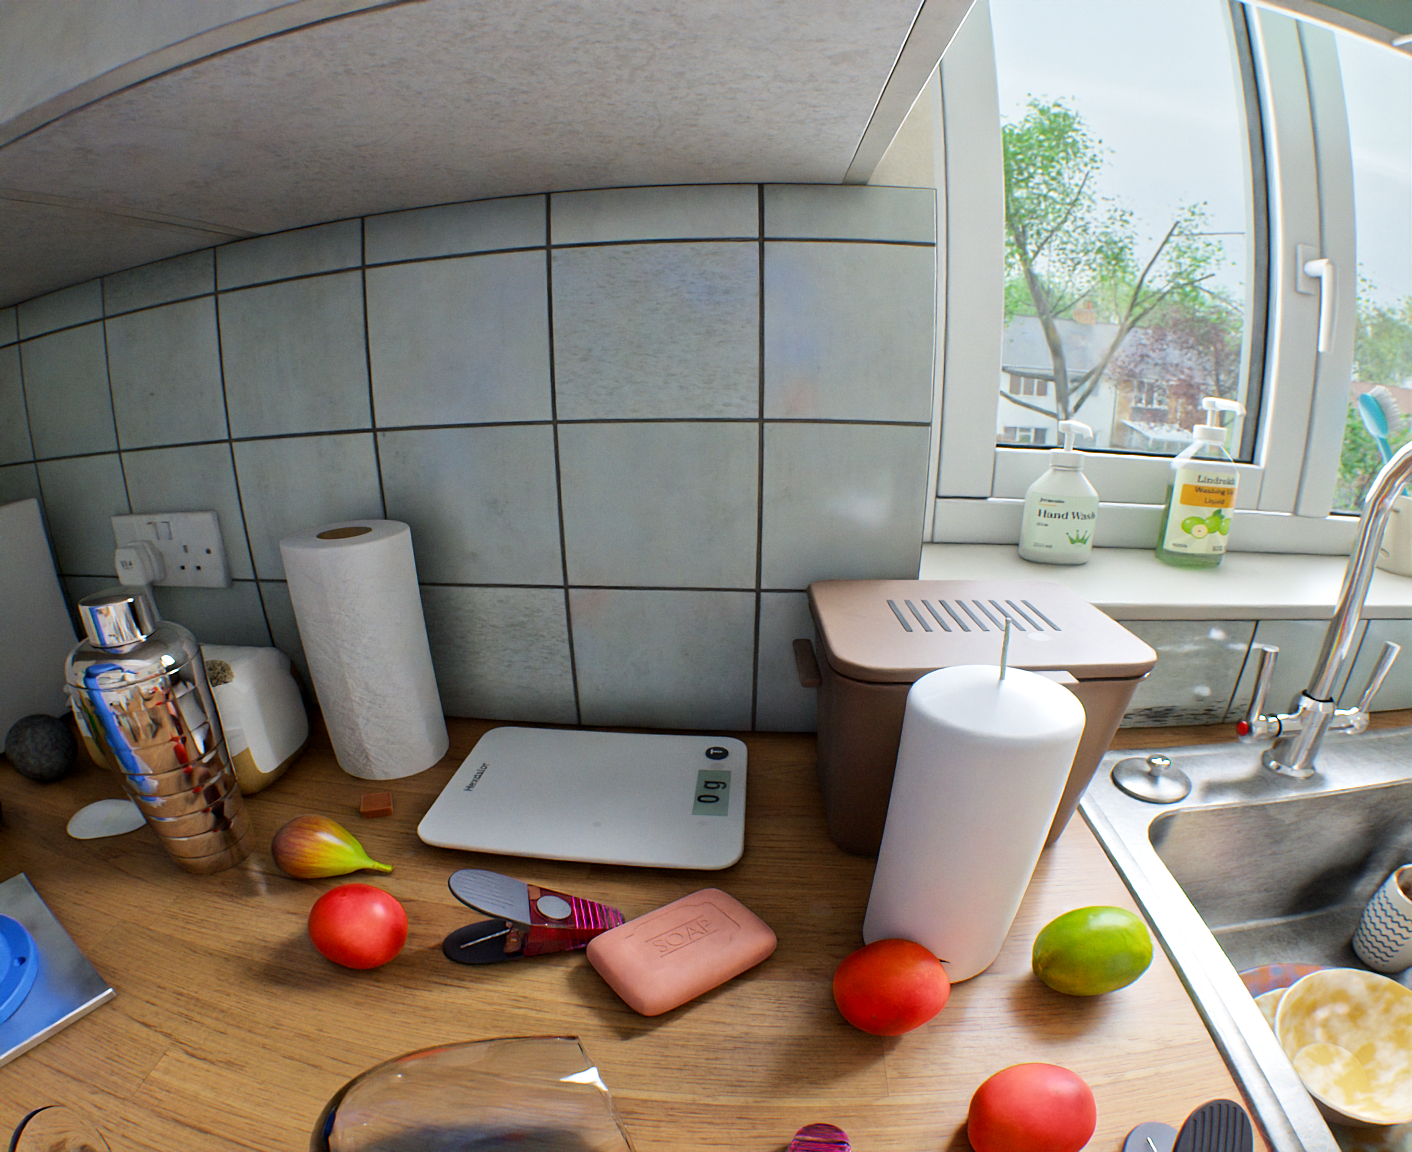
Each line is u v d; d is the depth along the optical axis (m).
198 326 0.499
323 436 0.529
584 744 0.550
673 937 0.332
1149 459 0.660
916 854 0.293
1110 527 0.686
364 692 0.484
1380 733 0.496
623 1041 0.286
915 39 0.205
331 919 0.309
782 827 0.465
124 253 0.431
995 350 0.637
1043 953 0.293
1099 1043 0.258
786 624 0.557
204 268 0.480
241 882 0.378
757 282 0.461
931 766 0.276
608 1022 0.298
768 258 0.454
